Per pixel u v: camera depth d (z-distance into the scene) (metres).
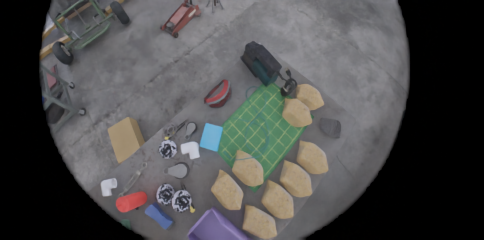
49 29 2.132
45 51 1.901
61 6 1.629
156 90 1.749
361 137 1.467
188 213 0.588
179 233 0.546
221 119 0.777
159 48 2.024
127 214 0.570
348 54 1.959
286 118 0.763
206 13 2.319
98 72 1.864
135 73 1.853
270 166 0.672
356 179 1.276
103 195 0.550
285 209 0.548
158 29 2.181
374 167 1.305
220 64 1.902
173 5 2.415
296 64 1.892
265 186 0.636
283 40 2.068
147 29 2.186
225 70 1.862
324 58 1.930
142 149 0.709
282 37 2.092
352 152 1.404
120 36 2.136
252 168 0.625
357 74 1.817
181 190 0.603
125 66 1.901
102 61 1.941
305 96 0.771
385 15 2.355
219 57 1.950
